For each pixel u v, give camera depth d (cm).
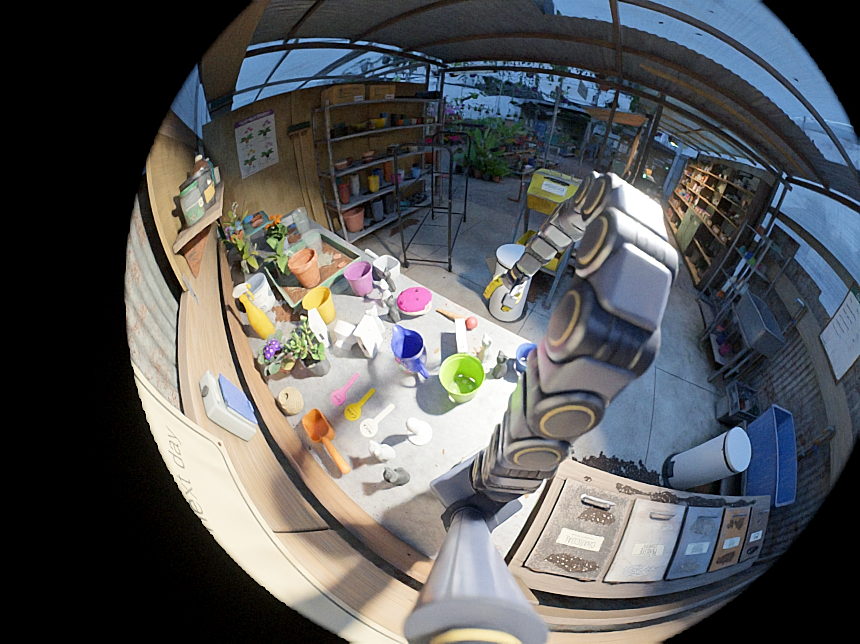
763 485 39.0
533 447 14.9
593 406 12.8
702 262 311.6
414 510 35.2
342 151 199.9
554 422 13.1
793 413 64.1
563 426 13.2
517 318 198.7
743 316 149.0
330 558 9.3
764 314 143.6
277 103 93.1
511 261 159.0
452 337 76.0
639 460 114.9
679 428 131.8
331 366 58.0
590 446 124.1
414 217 315.5
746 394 123.8
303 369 53.8
